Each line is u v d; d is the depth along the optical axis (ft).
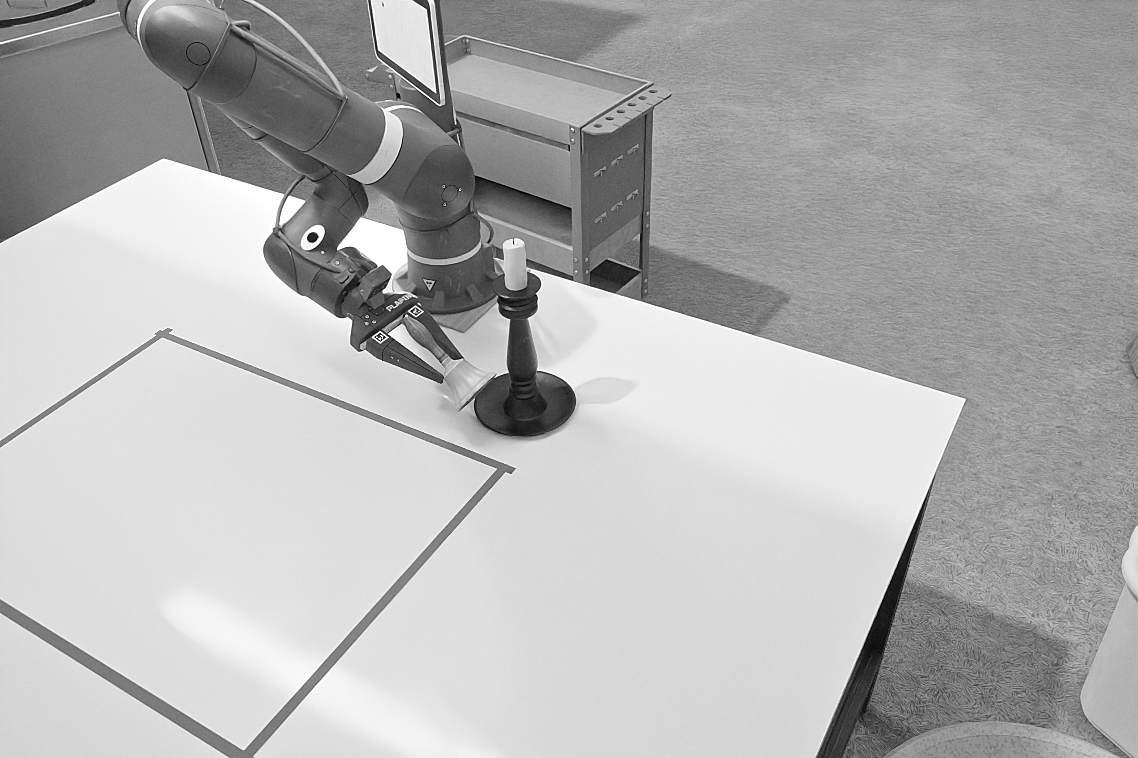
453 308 5.756
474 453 4.869
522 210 10.191
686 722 3.685
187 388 5.341
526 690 3.812
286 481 4.755
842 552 4.305
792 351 5.438
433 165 4.623
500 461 4.820
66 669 3.950
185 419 5.139
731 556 4.306
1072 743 4.094
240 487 4.732
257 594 4.220
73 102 9.408
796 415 5.021
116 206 6.984
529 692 3.805
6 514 4.637
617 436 4.937
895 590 5.846
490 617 4.089
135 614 4.155
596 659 3.913
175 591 4.246
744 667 3.864
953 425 4.927
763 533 4.405
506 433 4.928
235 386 5.342
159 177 7.317
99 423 5.134
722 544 4.362
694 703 3.746
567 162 8.498
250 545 4.440
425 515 4.552
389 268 6.233
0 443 5.032
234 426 5.083
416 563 4.327
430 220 5.539
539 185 8.854
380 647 3.988
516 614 4.097
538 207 10.231
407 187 4.605
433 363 5.450
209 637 4.052
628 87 9.065
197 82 3.916
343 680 3.872
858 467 4.714
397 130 4.472
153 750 3.660
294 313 5.871
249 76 3.969
